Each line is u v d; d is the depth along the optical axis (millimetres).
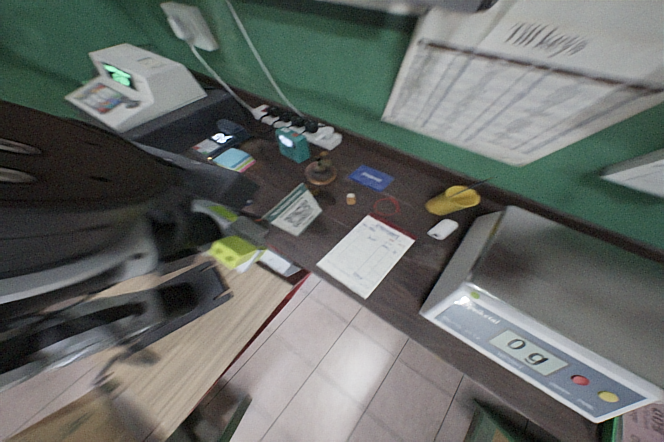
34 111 53
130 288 352
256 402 832
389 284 339
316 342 942
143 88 414
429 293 331
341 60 337
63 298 81
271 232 395
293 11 307
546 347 235
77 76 592
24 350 164
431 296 306
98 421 527
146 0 481
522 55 211
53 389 860
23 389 861
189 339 310
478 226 356
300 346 934
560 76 209
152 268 110
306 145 443
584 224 352
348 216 413
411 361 900
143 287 353
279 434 781
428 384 857
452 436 774
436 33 234
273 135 556
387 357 908
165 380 284
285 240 385
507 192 386
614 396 216
